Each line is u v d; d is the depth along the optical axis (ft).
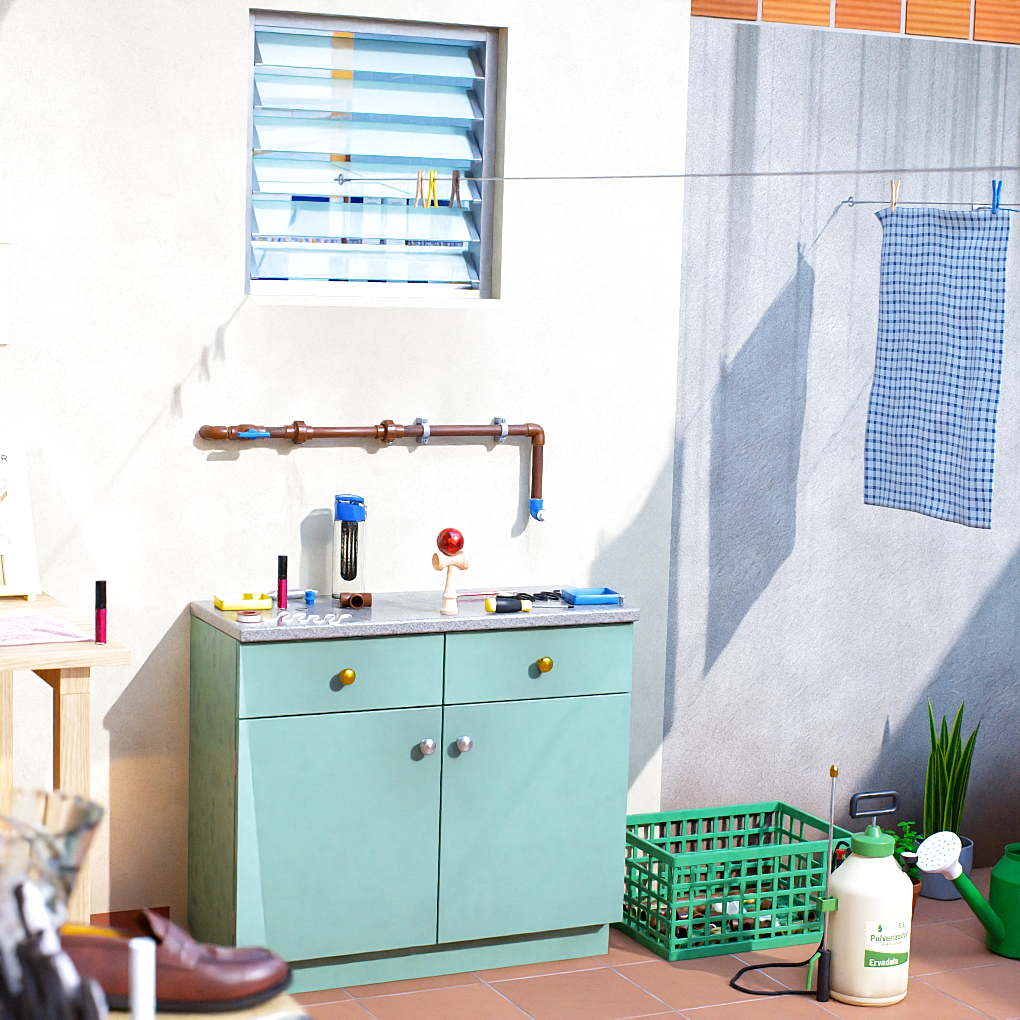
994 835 18.581
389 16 15.345
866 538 17.639
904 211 16.410
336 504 15.318
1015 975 15.788
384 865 14.938
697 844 17.232
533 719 15.297
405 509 15.862
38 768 14.920
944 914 17.228
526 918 15.470
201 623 15.020
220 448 15.201
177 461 15.079
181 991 7.103
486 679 15.100
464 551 14.981
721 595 17.112
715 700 17.208
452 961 15.472
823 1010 14.950
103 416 14.816
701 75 16.472
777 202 16.894
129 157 14.673
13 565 14.096
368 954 15.181
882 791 15.135
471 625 14.926
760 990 15.327
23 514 14.250
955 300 15.878
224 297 15.080
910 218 16.344
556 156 16.035
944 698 18.178
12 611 13.622
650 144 16.357
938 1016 14.890
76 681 12.529
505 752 15.234
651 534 16.773
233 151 14.979
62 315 14.610
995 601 18.284
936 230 16.060
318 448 15.515
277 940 14.663
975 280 15.662
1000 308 15.414
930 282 16.144
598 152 16.179
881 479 16.808
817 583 17.488
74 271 14.608
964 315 15.792
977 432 15.641
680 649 17.011
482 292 16.093
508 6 15.725
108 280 14.715
